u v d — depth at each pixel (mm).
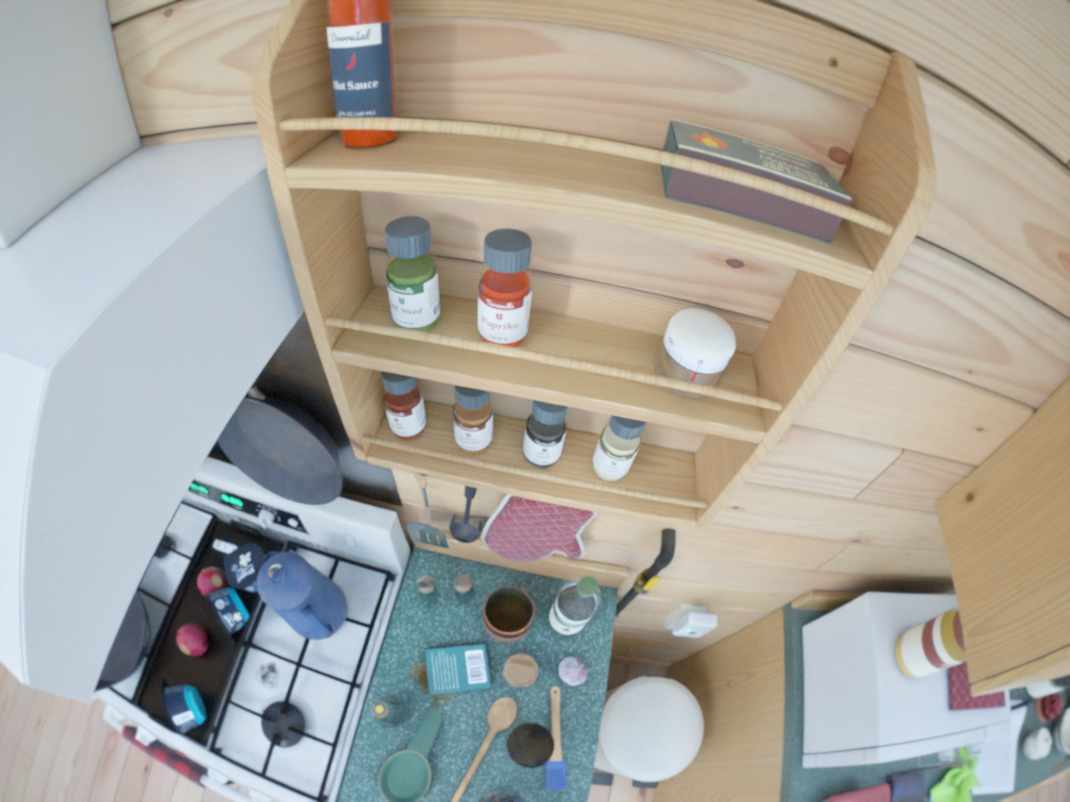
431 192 278
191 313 267
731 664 1150
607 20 246
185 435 281
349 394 475
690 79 275
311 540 936
